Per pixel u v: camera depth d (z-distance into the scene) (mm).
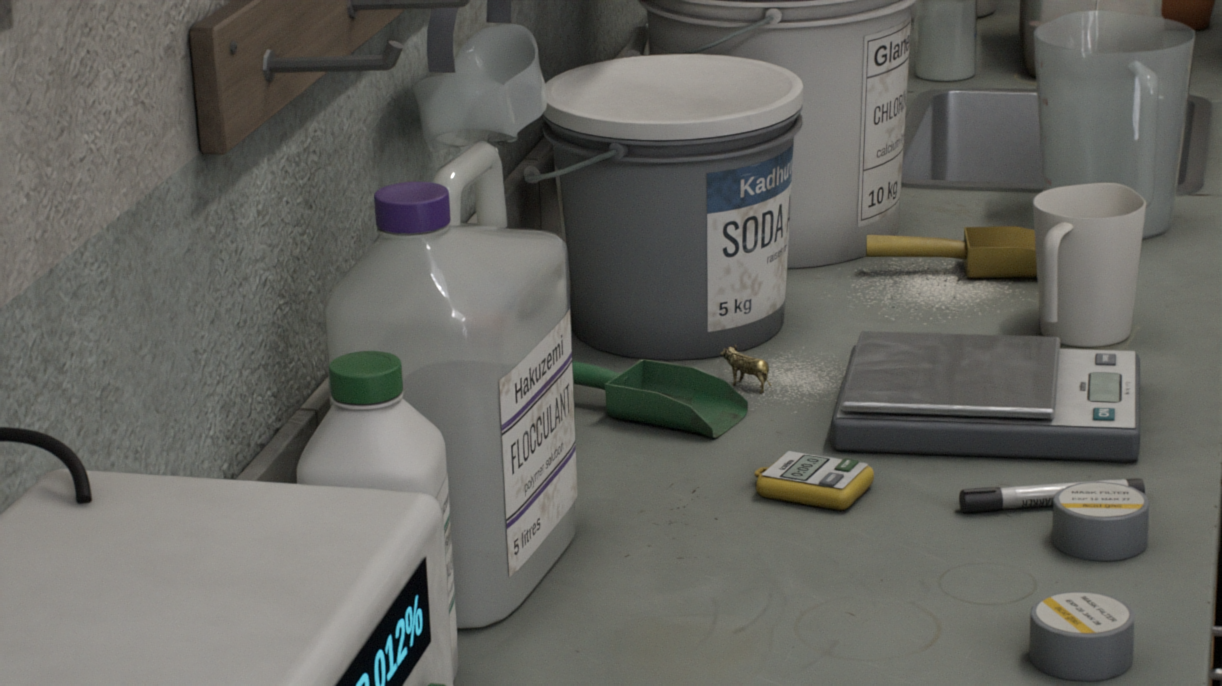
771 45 2406
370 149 2017
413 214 1748
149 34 1607
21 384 1463
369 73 2006
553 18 2516
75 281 1523
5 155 1430
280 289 1845
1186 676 1727
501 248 1812
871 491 2015
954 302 2391
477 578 1808
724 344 2284
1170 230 2555
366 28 1935
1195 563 1881
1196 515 1955
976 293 2411
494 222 1903
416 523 1041
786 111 2240
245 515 1047
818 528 1957
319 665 935
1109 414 2058
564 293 1885
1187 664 1743
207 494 1067
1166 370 2222
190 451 1702
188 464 1700
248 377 1794
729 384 2162
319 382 1932
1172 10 3236
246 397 1793
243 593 982
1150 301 2376
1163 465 2041
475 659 1784
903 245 2451
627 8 2805
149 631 956
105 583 994
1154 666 1742
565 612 1844
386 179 2058
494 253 1801
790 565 1901
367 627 976
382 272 1762
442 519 1061
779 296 2318
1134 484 1977
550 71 2515
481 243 1797
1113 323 2269
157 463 1651
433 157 2172
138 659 936
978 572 1880
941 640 1786
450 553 1731
